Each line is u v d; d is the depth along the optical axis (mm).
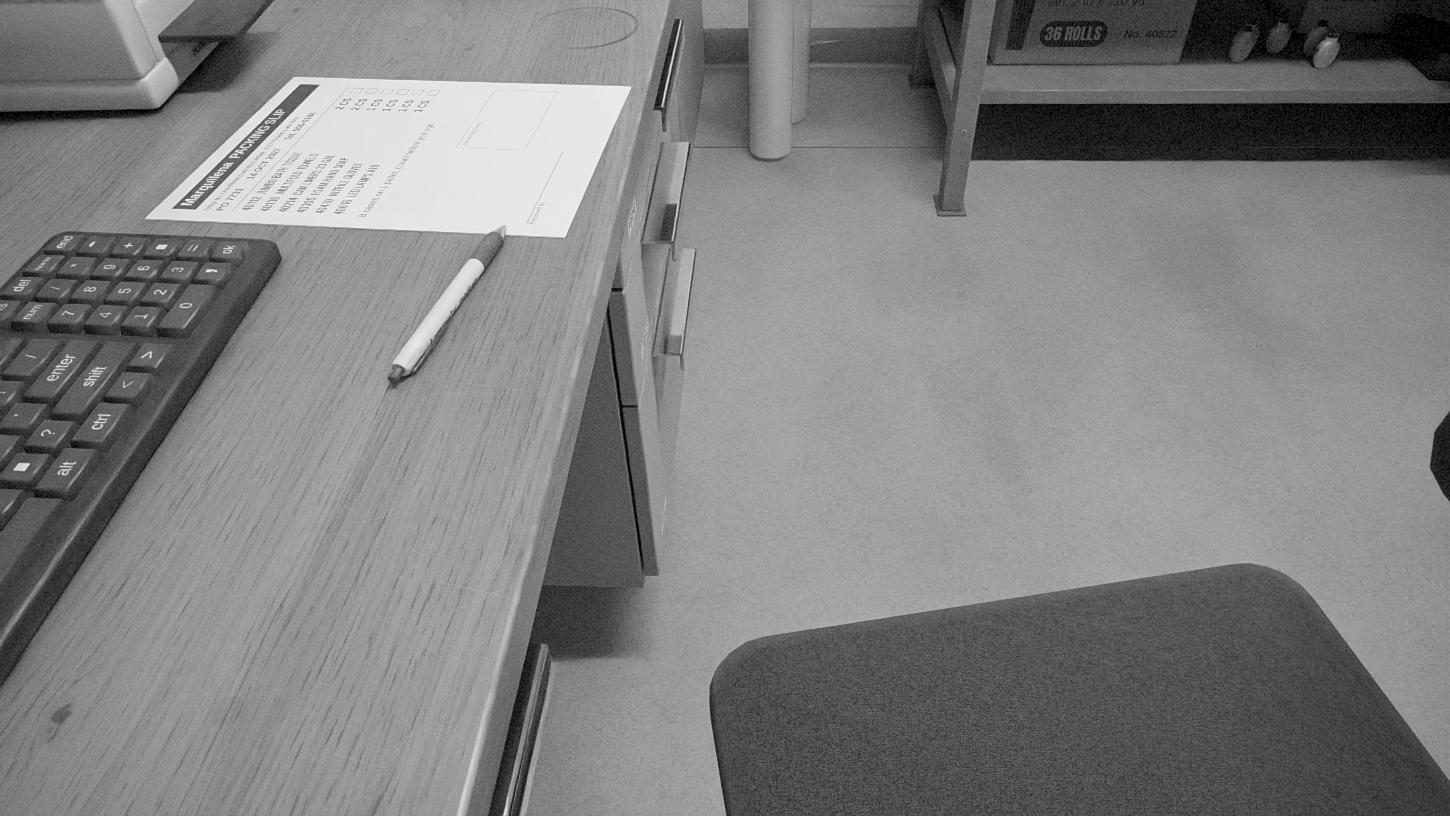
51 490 416
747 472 1456
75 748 348
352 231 602
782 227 1960
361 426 470
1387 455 1451
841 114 2327
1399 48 2041
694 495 1424
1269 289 1766
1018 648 663
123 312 510
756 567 1323
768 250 1899
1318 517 1365
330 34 842
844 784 593
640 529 1059
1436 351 1626
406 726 351
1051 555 1326
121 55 697
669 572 1320
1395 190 2010
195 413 480
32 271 533
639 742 1136
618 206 621
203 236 602
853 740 613
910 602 1274
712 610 1272
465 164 661
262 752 345
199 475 448
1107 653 657
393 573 403
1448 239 1872
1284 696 630
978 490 1418
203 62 803
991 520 1375
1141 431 1501
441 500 433
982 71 1774
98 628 386
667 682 1195
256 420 475
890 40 2479
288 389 492
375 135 696
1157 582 708
